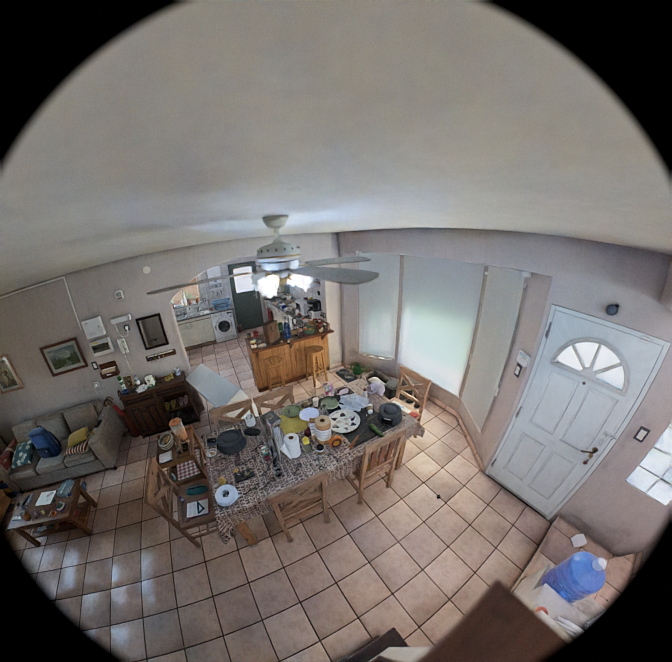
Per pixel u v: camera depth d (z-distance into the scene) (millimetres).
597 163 177
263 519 2020
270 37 81
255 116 179
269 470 1763
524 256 1529
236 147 247
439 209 883
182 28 60
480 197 555
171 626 1005
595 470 1233
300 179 449
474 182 416
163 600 1174
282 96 150
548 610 659
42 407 2157
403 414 2317
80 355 2348
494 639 154
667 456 750
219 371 4780
